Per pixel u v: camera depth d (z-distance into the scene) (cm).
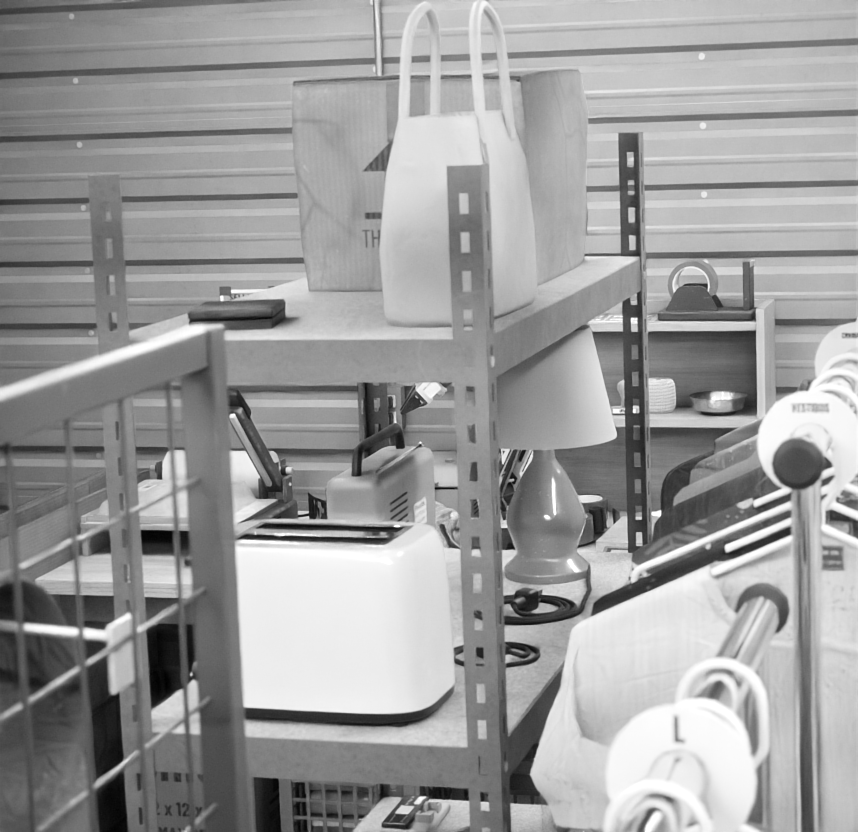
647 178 487.2
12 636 143.3
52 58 521.2
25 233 530.5
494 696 220.1
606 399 290.2
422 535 233.4
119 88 518.3
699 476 268.2
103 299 224.8
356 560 227.2
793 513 177.8
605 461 495.8
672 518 244.2
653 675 195.4
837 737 191.9
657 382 478.0
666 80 482.6
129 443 226.6
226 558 144.7
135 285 524.9
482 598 218.8
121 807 513.8
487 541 217.7
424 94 258.7
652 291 491.1
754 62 477.9
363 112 261.1
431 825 307.2
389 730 228.5
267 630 230.9
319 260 266.2
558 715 198.6
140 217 521.8
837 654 190.3
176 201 520.6
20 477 541.4
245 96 509.7
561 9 486.3
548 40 488.3
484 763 221.8
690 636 193.8
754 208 481.9
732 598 194.7
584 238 291.8
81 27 517.9
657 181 486.8
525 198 242.5
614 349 491.0
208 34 509.7
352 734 227.6
